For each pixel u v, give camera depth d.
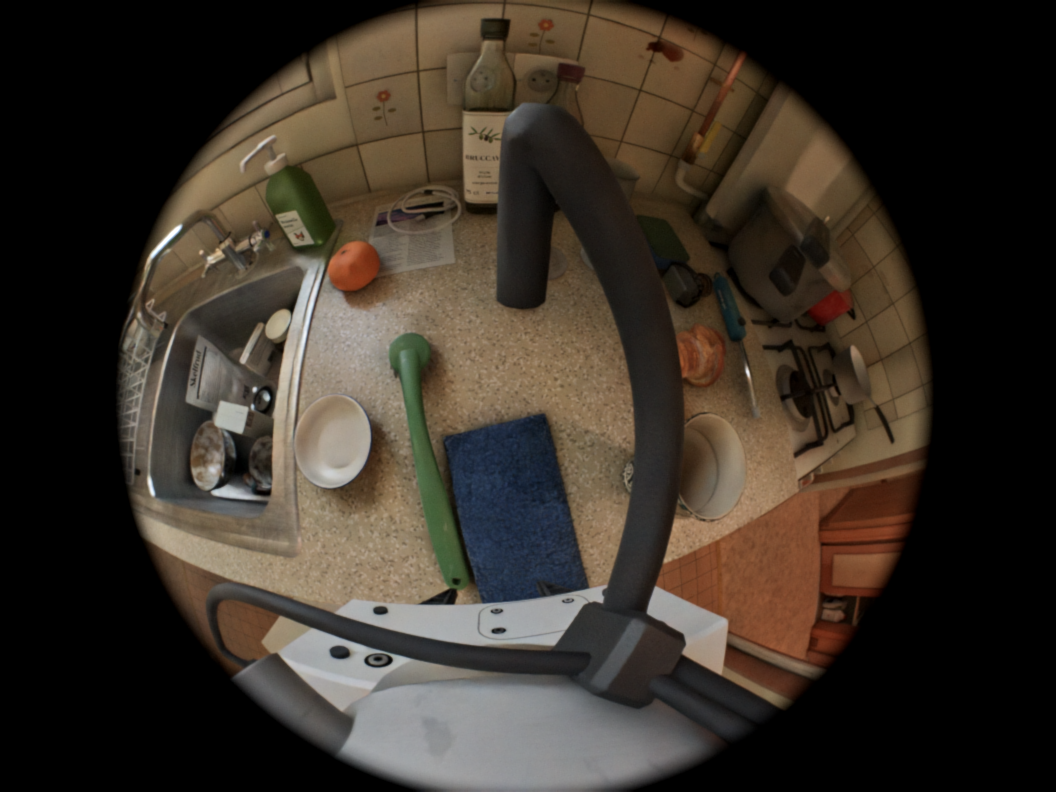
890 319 0.255
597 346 0.311
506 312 0.312
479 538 0.226
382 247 0.328
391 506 0.234
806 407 0.355
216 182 0.181
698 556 1.074
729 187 0.329
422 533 0.230
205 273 0.238
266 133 0.170
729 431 0.179
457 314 0.305
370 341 0.283
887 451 0.288
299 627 0.279
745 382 0.326
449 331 0.297
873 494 0.924
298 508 0.217
